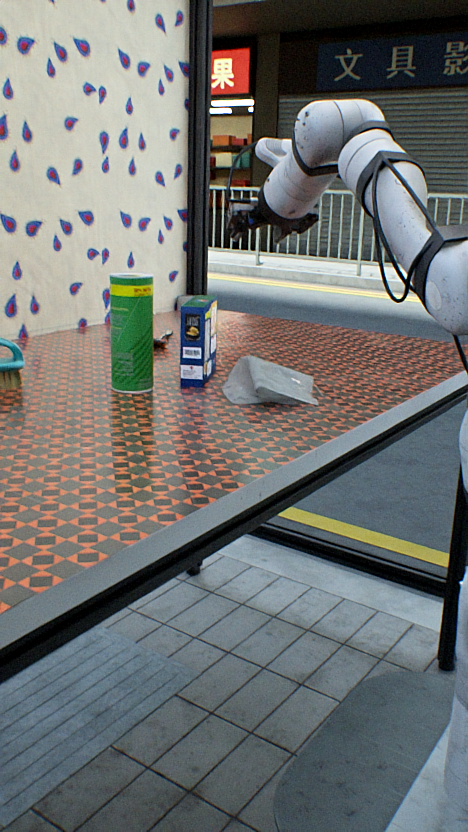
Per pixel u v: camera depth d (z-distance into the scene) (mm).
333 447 1017
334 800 1017
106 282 1756
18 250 1537
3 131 1457
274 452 955
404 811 990
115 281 1159
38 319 1612
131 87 1707
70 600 650
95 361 1401
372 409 1151
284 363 1429
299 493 983
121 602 724
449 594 1750
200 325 1213
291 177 1012
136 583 748
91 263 1707
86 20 1570
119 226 1757
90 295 1722
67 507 779
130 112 1719
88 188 1659
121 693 1684
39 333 1622
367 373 1371
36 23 1473
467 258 695
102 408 1116
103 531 728
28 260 1562
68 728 1574
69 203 1623
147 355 1196
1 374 1195
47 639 653
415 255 747
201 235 1945
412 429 1277
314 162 935
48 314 1632
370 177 829
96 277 1727
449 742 1012
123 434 1006
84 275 1696
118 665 1780
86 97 1607
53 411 1095
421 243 736
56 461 903
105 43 1622
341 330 1769
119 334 1178
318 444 989
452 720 1002
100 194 1691
